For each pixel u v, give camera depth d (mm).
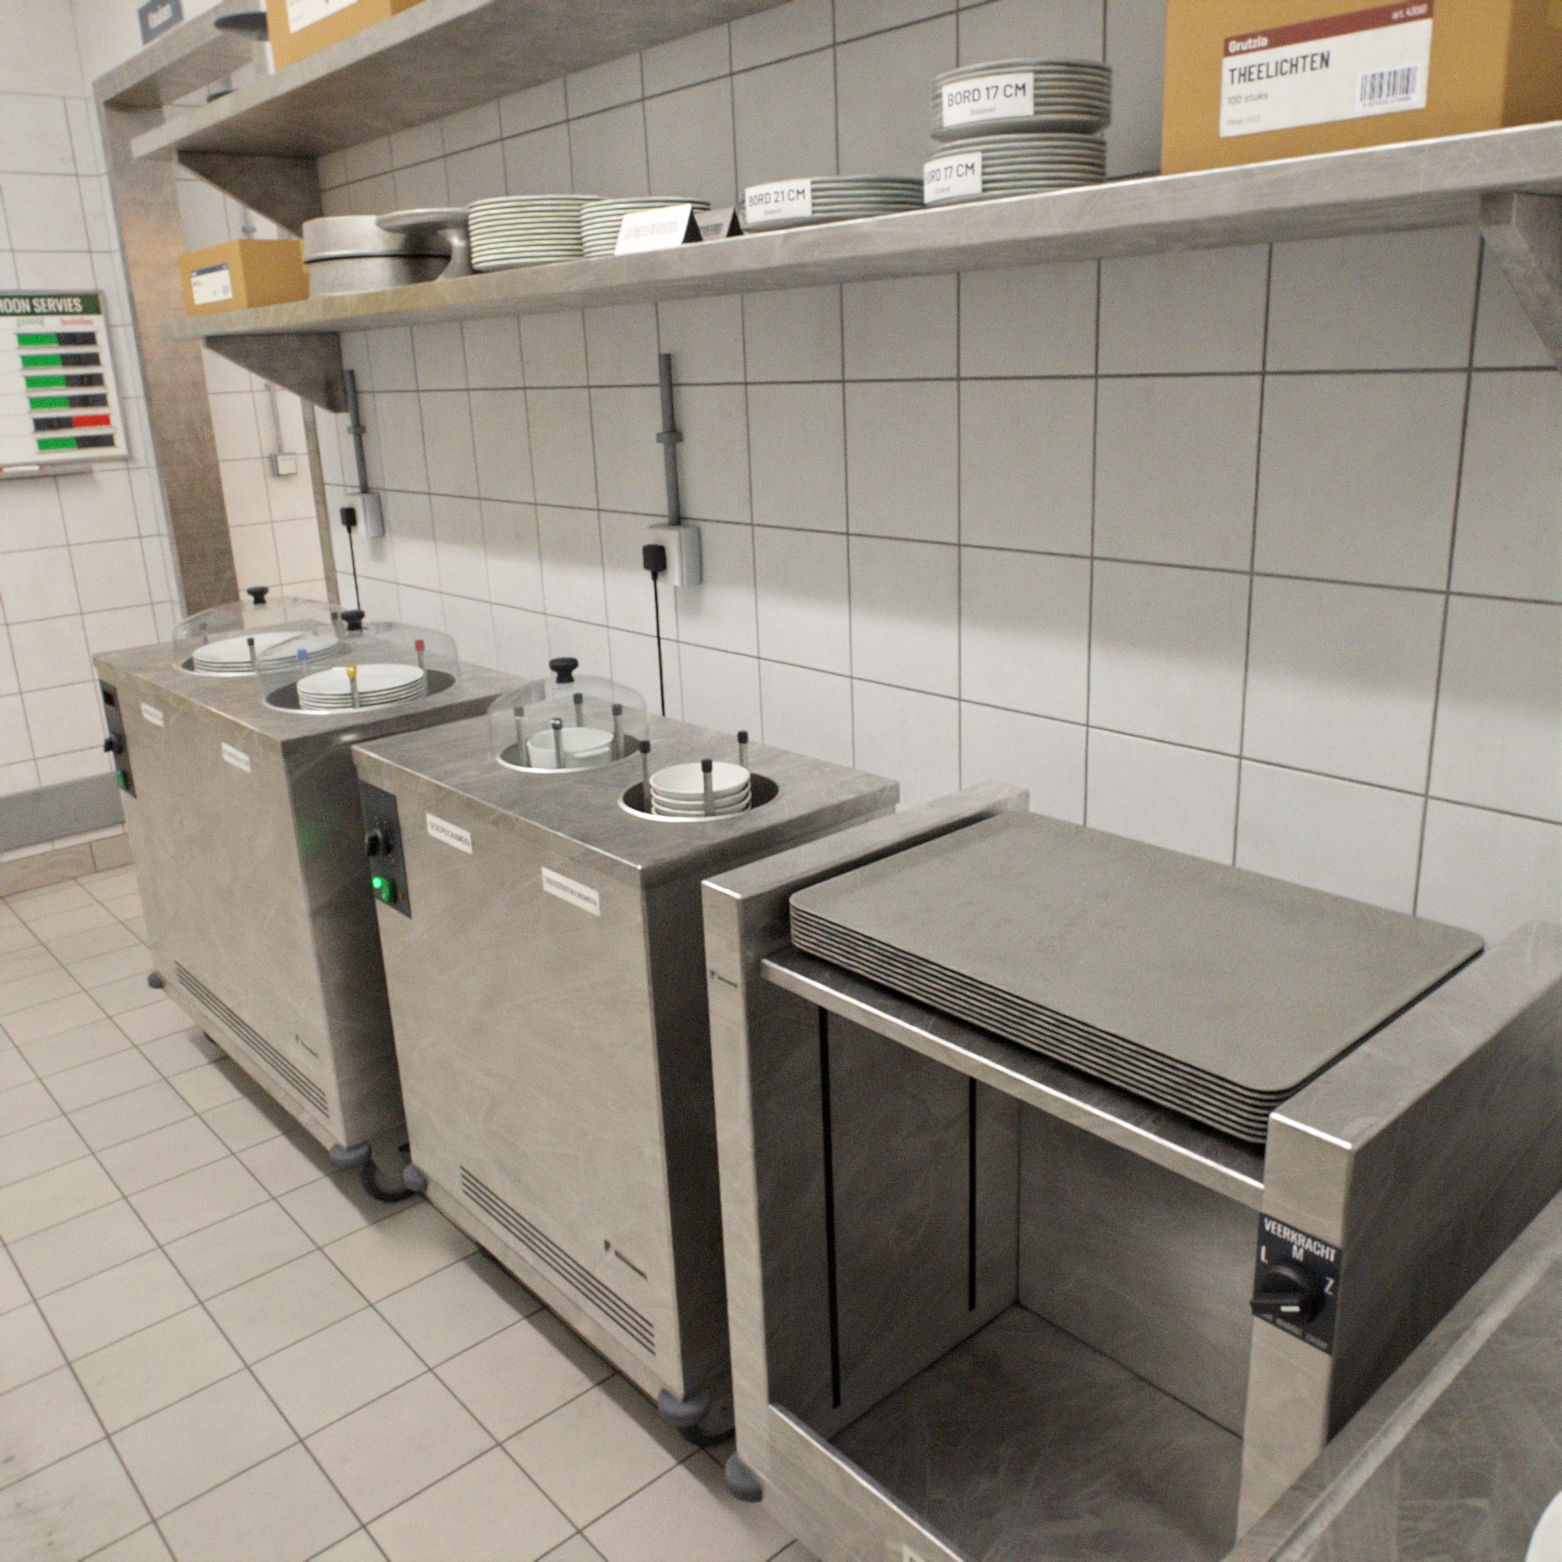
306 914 2114
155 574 4051
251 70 3954
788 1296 1476
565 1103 1717
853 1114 1489
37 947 3572
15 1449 1878
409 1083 2109
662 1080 1537
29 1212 2421
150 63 3274
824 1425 1564
